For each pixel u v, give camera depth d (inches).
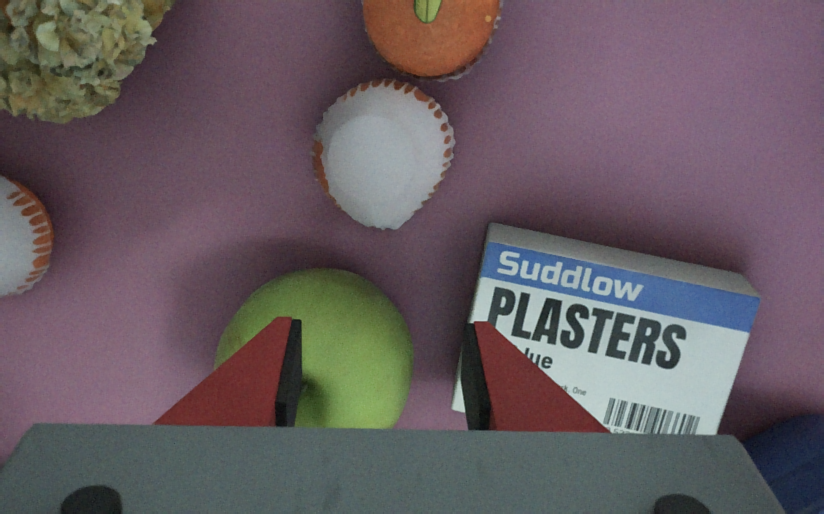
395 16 11.14
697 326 12.38
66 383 15.17
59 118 12.75
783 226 12.91
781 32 12.12
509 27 12.52
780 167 12.66
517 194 13.24
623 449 4.10
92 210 14.14
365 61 12.91
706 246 13.14
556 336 12.68
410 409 14.54
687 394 12.71
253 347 6.63
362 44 12.84
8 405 15.45
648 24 12.29
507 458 4.00
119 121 13.63
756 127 12.54
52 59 11.18
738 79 12.37
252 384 6.13
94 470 3.81
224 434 4.09
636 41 12.38
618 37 12.39
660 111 12.63
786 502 11.81
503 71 12.72
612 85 12.59
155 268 14.32
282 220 13.81
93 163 13.89
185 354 14.73
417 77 12.89
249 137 13.46
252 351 6.57
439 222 13.51
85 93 12.31
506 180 13.19
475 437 4.14
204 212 13.92
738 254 13.12
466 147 13.11
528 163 13.08
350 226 13.70
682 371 12.61
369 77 12.97
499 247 12.37
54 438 4.01
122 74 11.83
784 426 13.47
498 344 6.82
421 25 11.07
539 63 12.62
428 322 14.04
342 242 13.80
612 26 12.35
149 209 14.02
